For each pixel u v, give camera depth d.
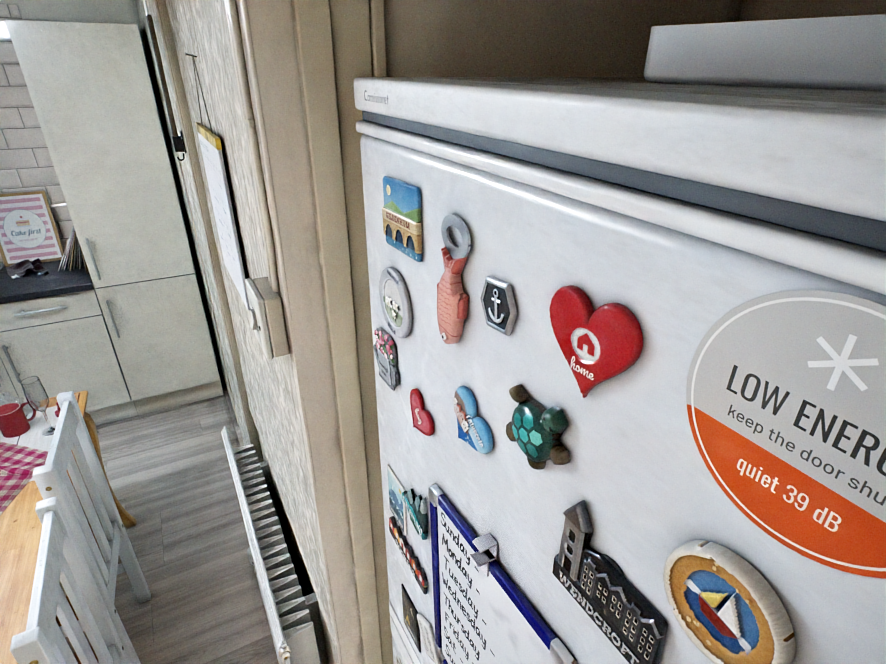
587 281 0.276
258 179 0.589
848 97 0.249
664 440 0.253
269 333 0.668
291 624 1.123
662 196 0.233
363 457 0.785
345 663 1.009
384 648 1.035
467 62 0.619
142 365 3.021
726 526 0.232
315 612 1.213
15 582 1.333
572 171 0.276
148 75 2.468
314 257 0.631
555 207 0.287
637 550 0.288
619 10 0.688
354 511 0.824
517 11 0.622
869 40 0.307
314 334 0.675
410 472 0.614
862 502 0.179
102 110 2.442
